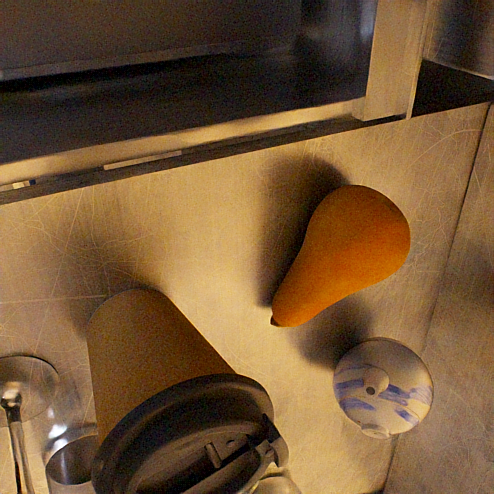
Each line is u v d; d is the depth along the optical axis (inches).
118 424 8.37
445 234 16.82
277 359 16.02
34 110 12.23
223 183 11.60
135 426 8.26
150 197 10.91
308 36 16.61
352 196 11.81
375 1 11.12
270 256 13.52
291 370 16.69
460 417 19.13
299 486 21.39
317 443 20.15
